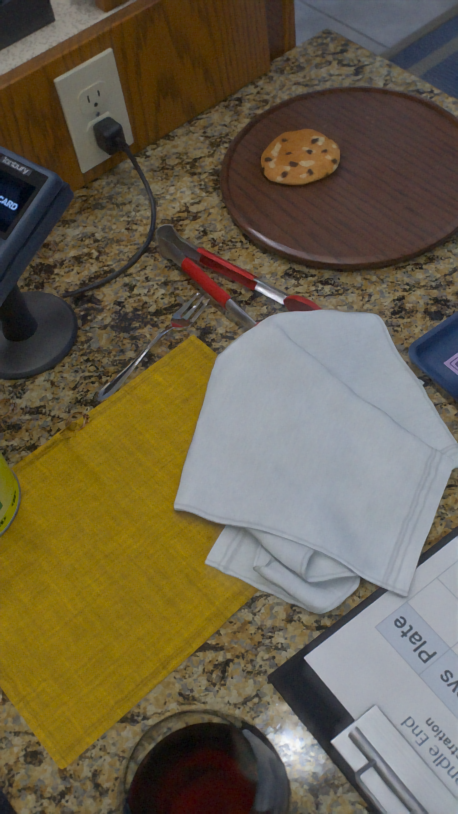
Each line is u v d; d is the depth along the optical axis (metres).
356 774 0.593
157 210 0.949
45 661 0.680
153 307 0.873
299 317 0.796
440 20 2.361
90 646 0.684
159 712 0.652
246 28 0.998
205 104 1.027
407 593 0.676
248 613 0.688
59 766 0.636
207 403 0.781
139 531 0.733
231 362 0.788
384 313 0.843
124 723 0.650
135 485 0.760
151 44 0.924
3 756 0.644
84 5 0.902
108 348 0.849
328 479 0.733
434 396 0.785
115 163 0.989
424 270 0.868
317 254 0.874
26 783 0.632
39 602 0.708
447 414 0.774
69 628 0.694
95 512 0.749
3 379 0.839
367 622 0.671
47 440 0.796
